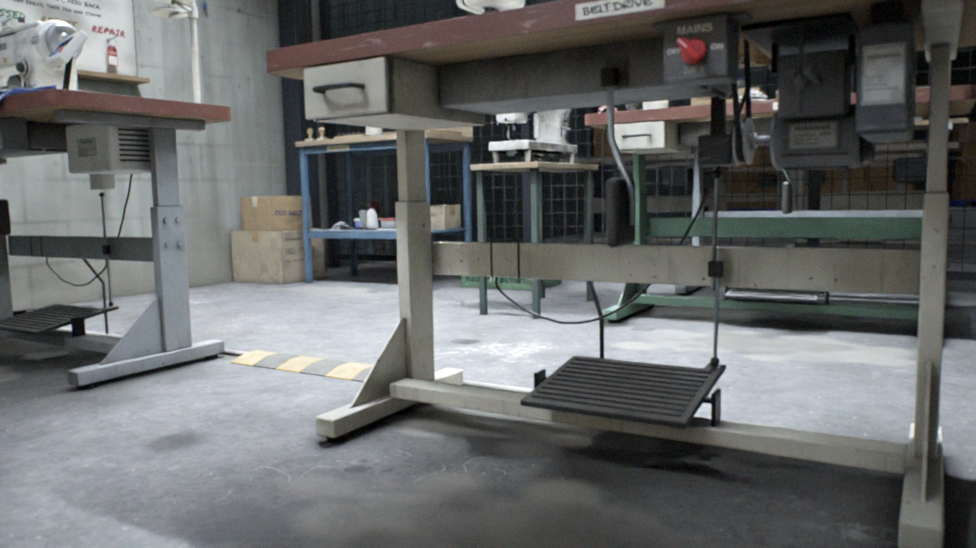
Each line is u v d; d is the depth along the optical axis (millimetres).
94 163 2077
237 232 4396
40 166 3496
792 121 1220
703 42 1020
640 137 2582
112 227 3817
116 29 3772
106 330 2677
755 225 2797
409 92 1320
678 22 1040
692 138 2633
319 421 1480
